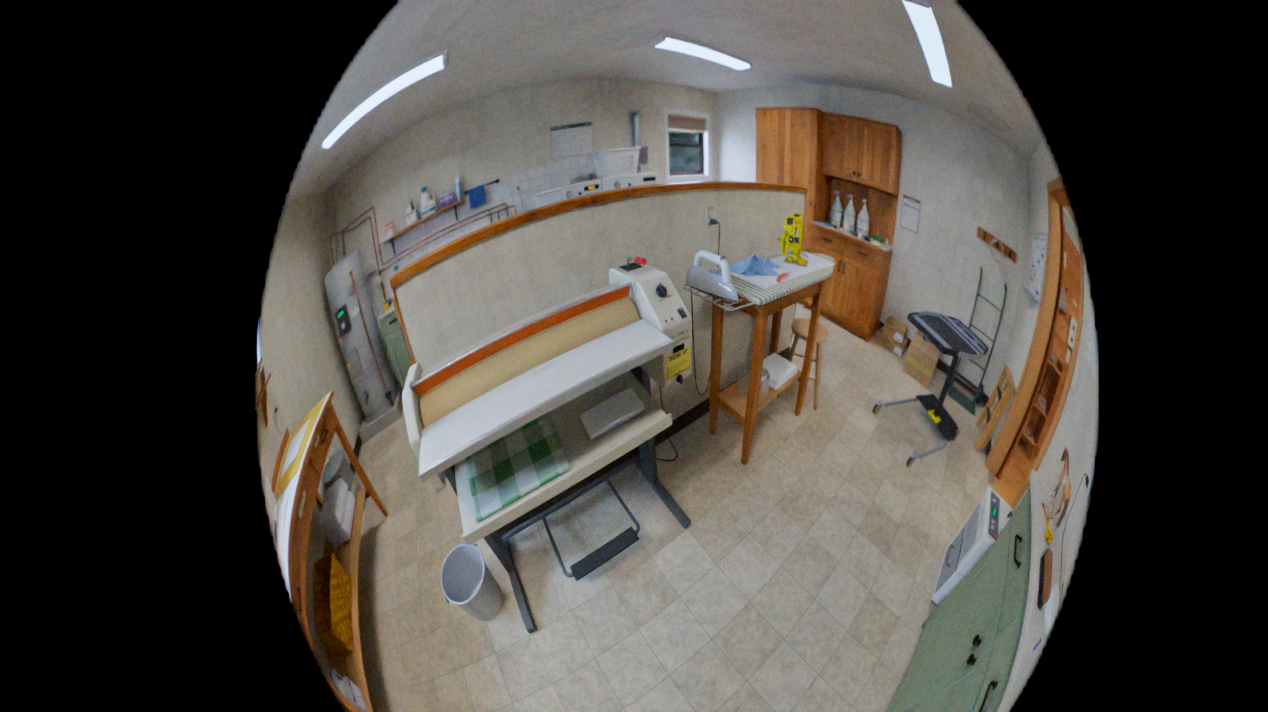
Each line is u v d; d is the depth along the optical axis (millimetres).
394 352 1949
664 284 1028
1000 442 1259
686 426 2010
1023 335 1090
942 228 1929
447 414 697
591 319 963
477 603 926
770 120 2754
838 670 858
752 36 1567
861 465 1668
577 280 1175
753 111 3294
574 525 1474
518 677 860
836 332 2964
